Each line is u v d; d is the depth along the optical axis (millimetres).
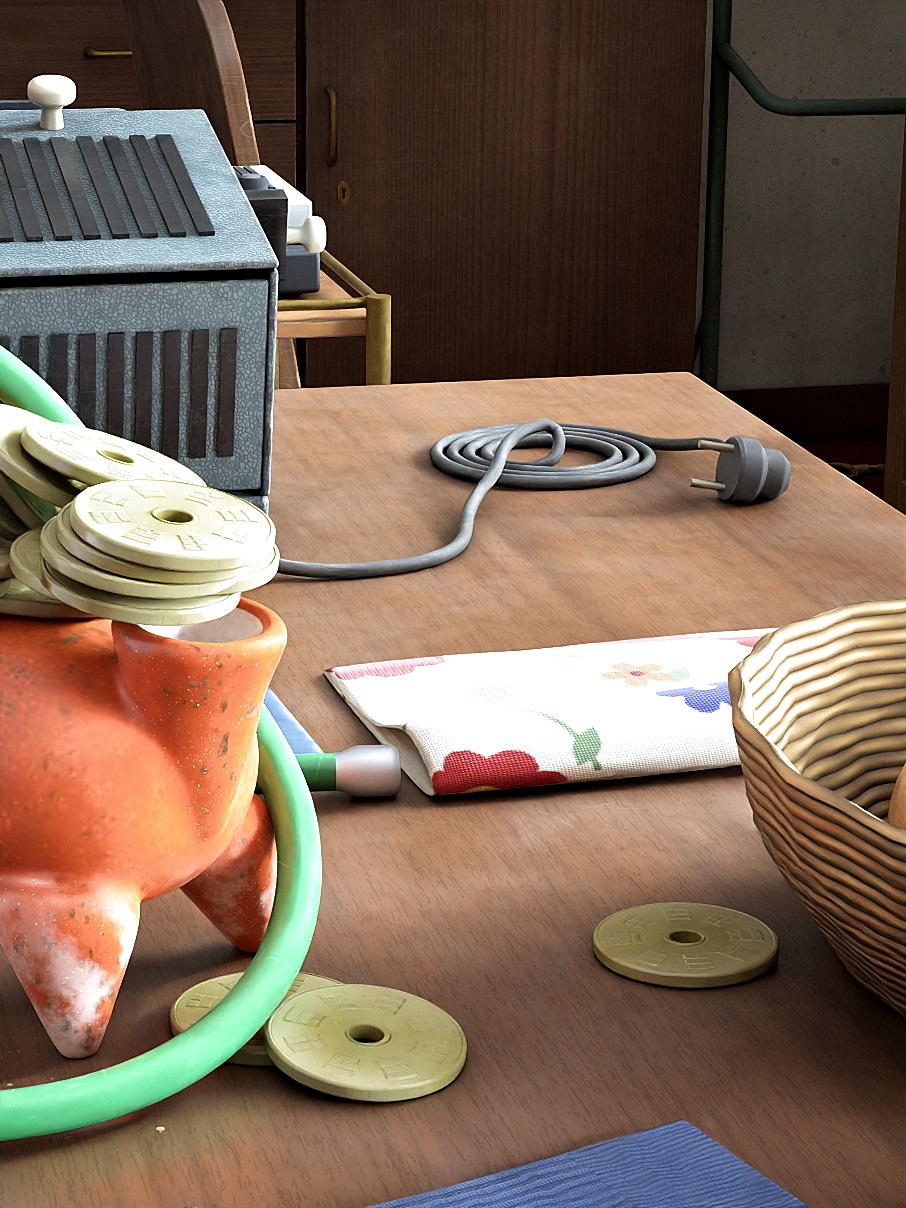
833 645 964
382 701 1102
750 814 1004
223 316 1251
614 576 1277
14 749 805
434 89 3921
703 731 1042
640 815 1002
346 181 3928
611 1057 822
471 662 1142
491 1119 786
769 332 4651
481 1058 821
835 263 4645
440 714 1082
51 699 811
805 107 4010
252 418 1278
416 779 1030
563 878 948
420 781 1028
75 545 790
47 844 805
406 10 3882
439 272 3995
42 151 1335
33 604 835
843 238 4636
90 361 1245
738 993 864
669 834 986
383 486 1419
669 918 904
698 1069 816
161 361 1255
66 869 810
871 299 4677
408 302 3996
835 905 823
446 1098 797
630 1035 836
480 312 4025
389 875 948
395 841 977
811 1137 778
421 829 987
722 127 4213
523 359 4060
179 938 898
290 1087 802
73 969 805
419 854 966
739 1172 750
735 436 1395
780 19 4508
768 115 4548
